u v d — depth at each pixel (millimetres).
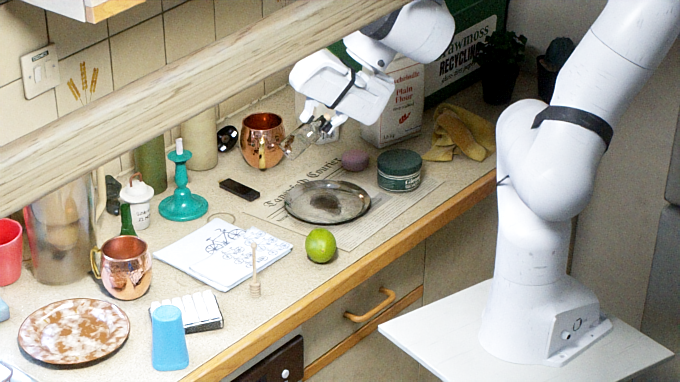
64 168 568
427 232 2610
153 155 2707
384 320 2704
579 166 1920
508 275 2116
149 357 2314
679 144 2175
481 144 2815
